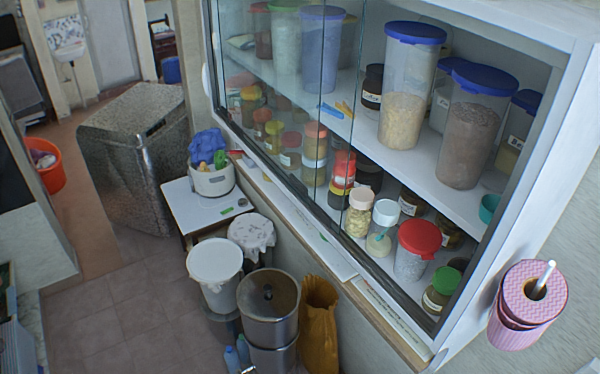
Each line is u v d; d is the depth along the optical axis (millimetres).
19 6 3733
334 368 1798
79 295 2393
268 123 1096
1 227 1922
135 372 1999
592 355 660
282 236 2058
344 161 852
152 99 2588
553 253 696
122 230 2901
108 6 4165
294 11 857
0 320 1711
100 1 4073
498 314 540
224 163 2193
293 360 1739
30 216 2007
